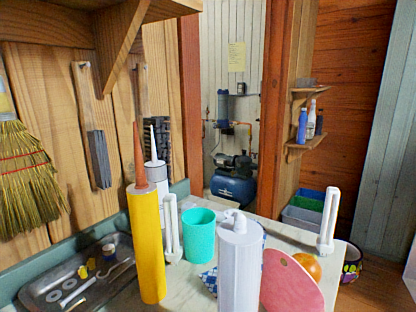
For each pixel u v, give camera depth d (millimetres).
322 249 509
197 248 491
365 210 1705
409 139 1461
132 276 440
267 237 592
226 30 2357
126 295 436
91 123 491
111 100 547
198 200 781
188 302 421
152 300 414
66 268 476
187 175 805
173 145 744
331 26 1870
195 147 810
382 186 1607
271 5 1350
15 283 424
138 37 549
